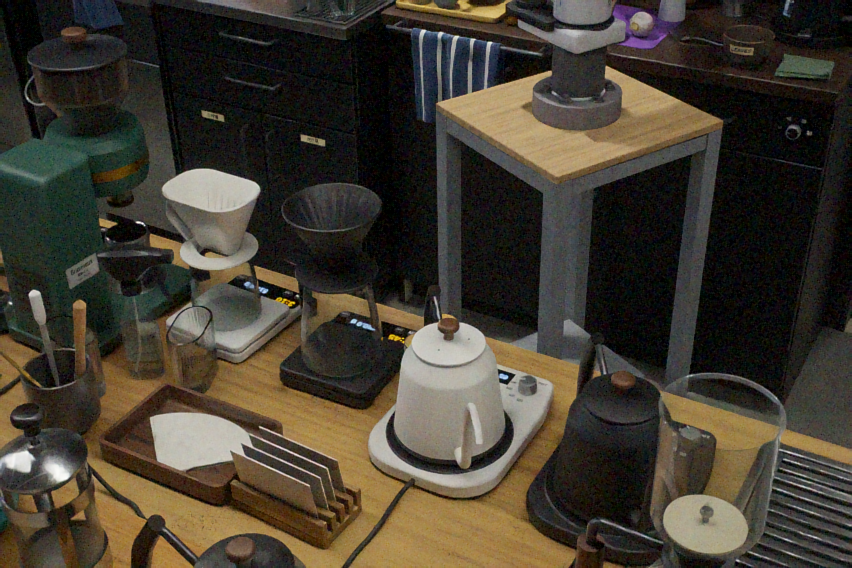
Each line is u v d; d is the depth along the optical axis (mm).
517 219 2824
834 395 2803
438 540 1186
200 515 1224
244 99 2914
